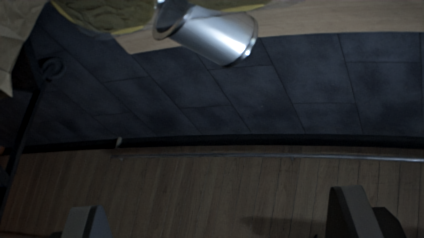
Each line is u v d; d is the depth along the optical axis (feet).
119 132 8.787
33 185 9.507
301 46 5.324
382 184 6.692
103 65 6.440
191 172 8.003
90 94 7.394
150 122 8.154
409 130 6.709
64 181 9.145
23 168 9.826
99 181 8.758
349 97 6.220
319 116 6.920
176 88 6.845
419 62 5.070
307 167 7.226
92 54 6.169
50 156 9.566
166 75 6.513
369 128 6.943
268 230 7.155
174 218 7.852
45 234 8.917
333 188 0.325
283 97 6.587
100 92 7.285
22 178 9.732
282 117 7.181
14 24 1.525
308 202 7.049
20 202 9.517
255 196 7.410
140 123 8.255
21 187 9.653
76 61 6.397
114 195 8.503
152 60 6.163
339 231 0.317
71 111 8.135
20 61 5.379
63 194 9.043
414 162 6.597
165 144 8.578
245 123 7.610
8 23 1.499
